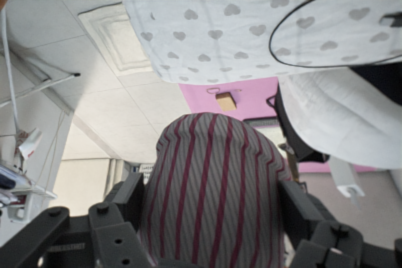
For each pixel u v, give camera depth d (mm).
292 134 1029
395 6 345
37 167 2050
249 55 451
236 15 400
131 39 1747
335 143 613
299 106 663
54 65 2070
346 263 70
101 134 2878
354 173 1428
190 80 585
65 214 110
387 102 498
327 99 579
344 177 1373
